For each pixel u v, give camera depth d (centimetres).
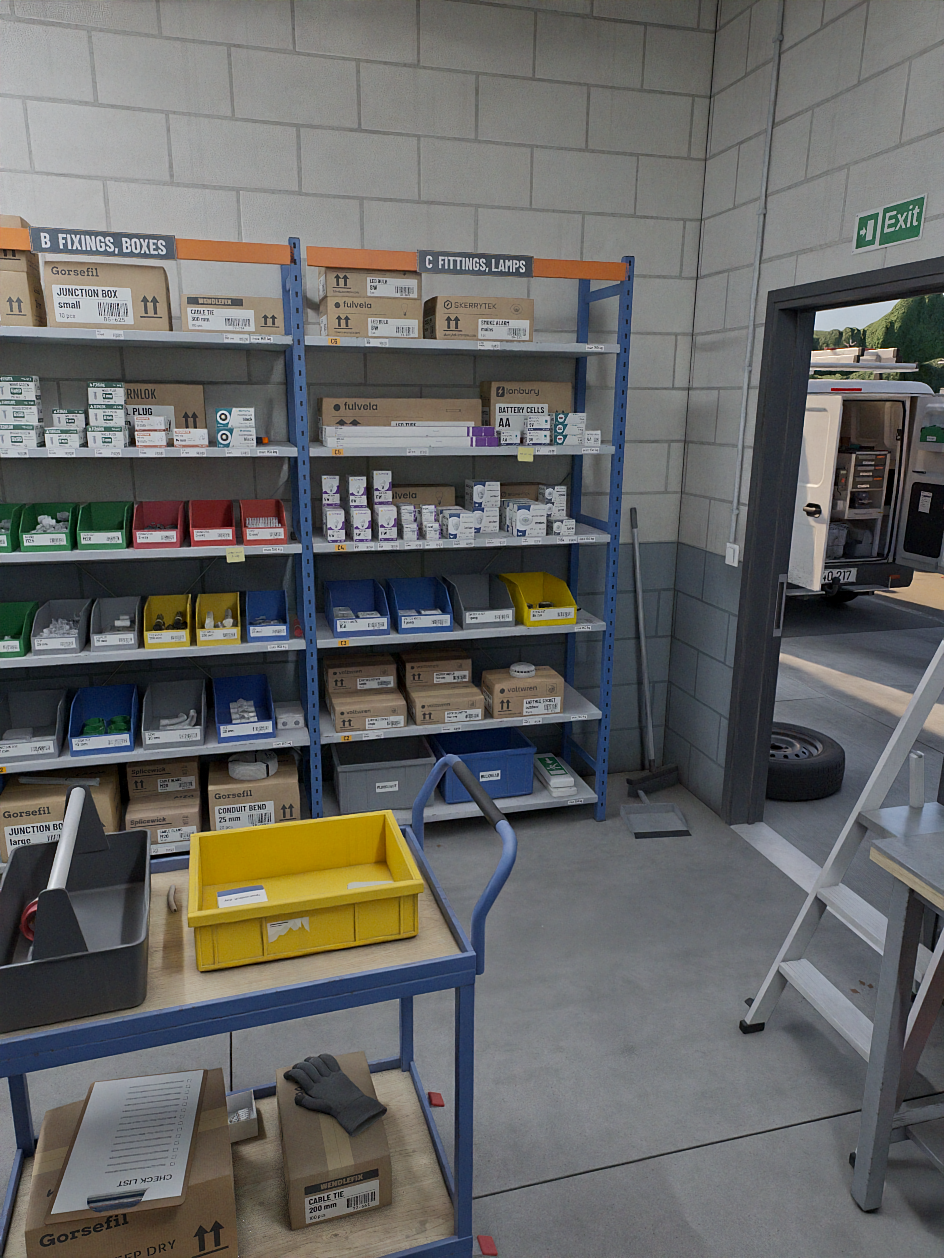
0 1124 221.5
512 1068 240.0
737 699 364.7
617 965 283.7
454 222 346.2
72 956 136.1
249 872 177.7
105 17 301.0
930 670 230.0
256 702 365.5
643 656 401.6
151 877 180.9
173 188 318.3
